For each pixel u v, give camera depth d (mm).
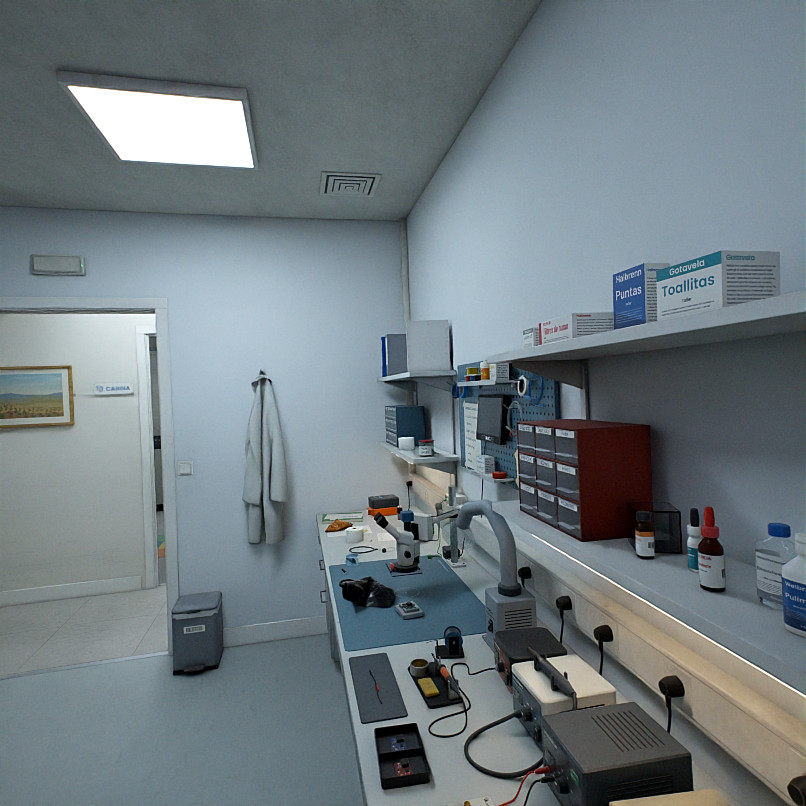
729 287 741
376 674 1409
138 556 4284
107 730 2496
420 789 1014
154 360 7235
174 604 3170
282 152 2418
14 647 3397
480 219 2092
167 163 2414
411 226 3256
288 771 2163
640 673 1138
